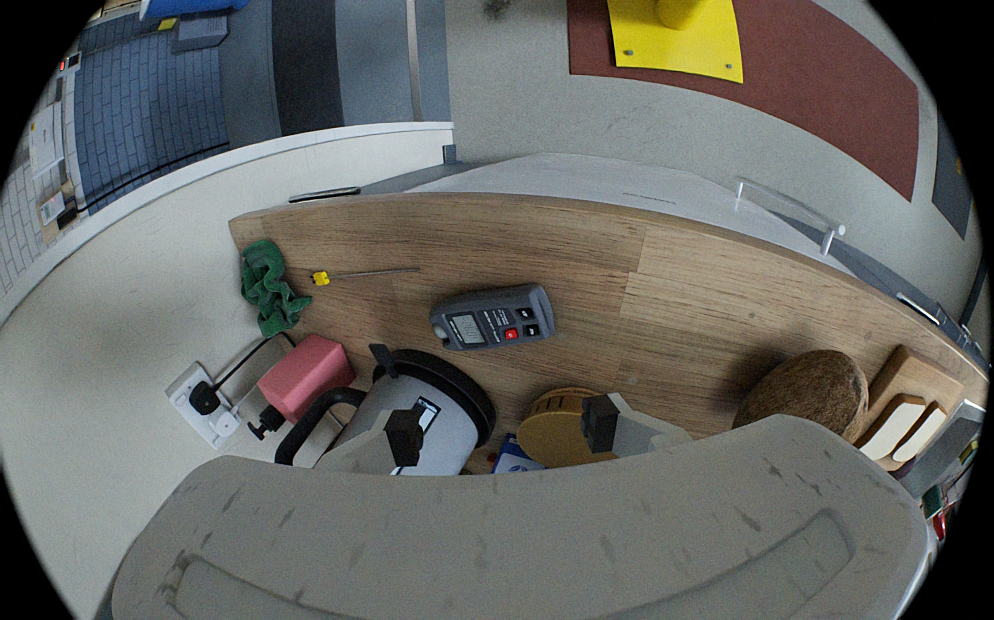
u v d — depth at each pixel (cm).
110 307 18.5
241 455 45.0
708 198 31.8
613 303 21.8
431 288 27.8
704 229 16.6
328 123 109.0
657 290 19.6
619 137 79.0
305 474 6.2
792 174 56.0
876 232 41.2
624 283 20.4
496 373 31.6
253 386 48.0
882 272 29.4
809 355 13.3
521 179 33.0
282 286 33.4
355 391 36.1
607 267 20.3
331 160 54.5
